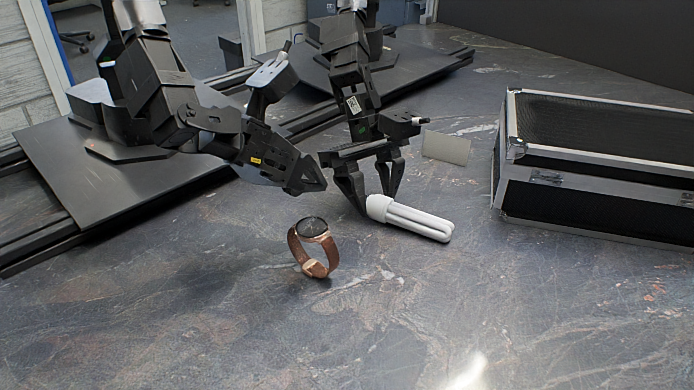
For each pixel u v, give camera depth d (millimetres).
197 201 739
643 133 657
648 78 1157
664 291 590
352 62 638
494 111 1008
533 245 661
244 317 555
